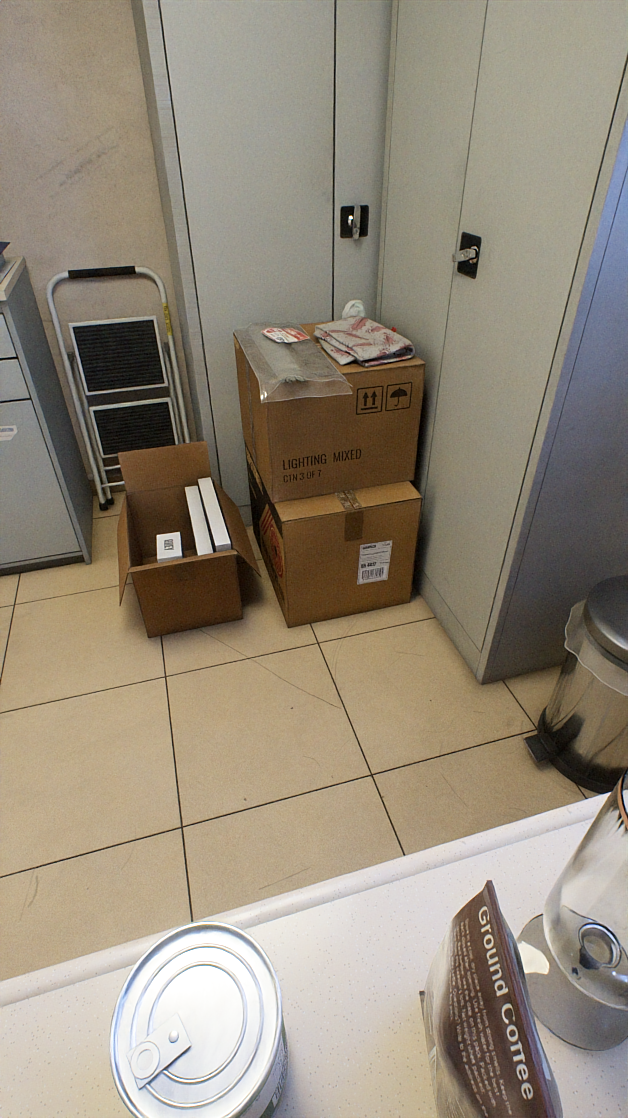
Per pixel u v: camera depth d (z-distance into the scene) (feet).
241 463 6.762
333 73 4.825
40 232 6.076
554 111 3.130
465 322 4.377
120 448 7.342
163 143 4.787
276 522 5.336
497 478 4.341
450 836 4.159
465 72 3.825
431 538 5.695
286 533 5.134
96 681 5.355
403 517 5.408
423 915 1.151
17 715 5.063
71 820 4.298
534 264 3.508
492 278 3.946
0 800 4.433
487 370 4.208
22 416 5.563
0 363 5.236
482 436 4.438
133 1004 0.839
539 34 3.134
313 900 1.169
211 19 4.421
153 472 6.211
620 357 3.513
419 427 5.502
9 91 5.375
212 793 4.452
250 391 5.271
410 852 4.073
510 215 3.642
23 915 3.790
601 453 3.947
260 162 5.054
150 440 7.393
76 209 6.044
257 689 5.251
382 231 5.501
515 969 0.703
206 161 4.942
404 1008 1.032
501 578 4.548
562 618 4.983
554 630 5.058
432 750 4.721
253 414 5.359
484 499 4.580
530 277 3.565
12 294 5.237
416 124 4.548
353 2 4.590
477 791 4.431
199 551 5.434
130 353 6.847
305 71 4.766
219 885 3.919
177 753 4.736
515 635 4.940
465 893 1.182
